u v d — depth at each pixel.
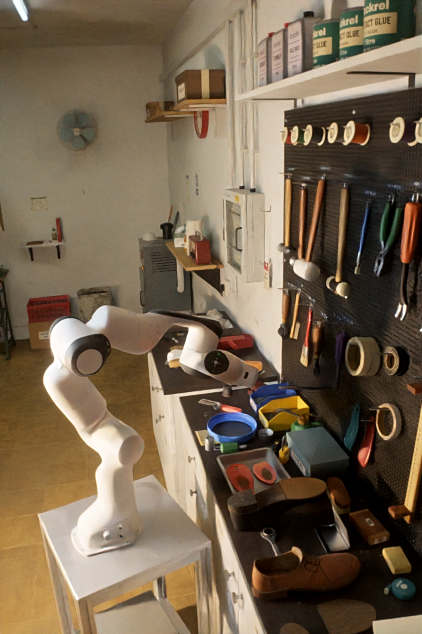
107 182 5.075
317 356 1.783
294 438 1.705
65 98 4.756
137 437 1.455
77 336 1.294
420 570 1.241
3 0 3.044
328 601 1.165
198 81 2.681
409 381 1.271
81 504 1.758
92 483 3.045
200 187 3.692
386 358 1.316
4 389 4.289
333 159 1.554
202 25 3.127
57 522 1.674
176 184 4.739
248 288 2.736
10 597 2.251
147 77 4.839
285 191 1.979
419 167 1.140
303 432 1.738
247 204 2.313
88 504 1.758
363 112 1.349
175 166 4.694
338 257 1.537
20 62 4.581
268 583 1.169
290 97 1.730
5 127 4.731
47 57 4.613
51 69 4.652
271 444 1.815
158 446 3.151
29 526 2.700
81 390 1.364
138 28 4.059
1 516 2.779
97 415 1.415
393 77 1.195
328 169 1.594
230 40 2.578
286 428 1.904
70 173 4.979
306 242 1.830
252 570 1.275
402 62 0.956
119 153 5.011
